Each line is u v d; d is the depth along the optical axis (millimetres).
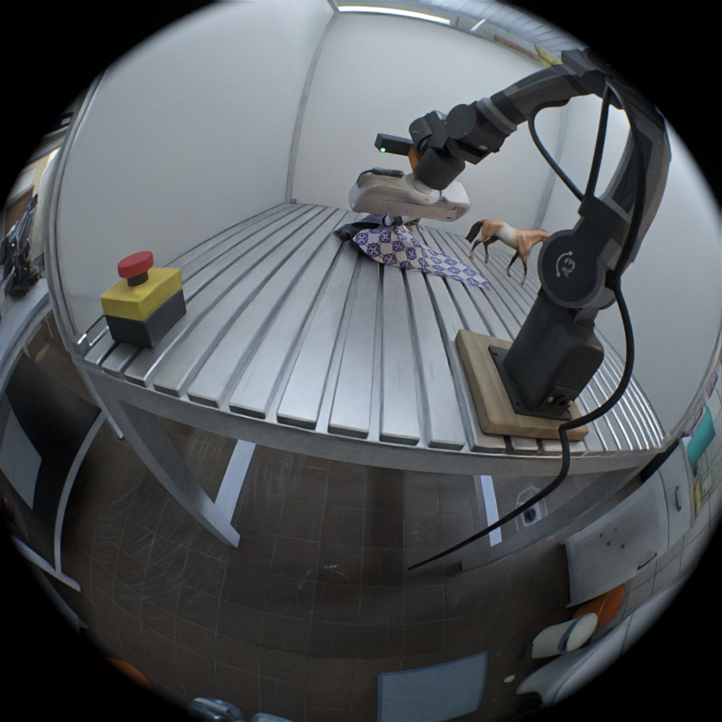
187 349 220
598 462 246
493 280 540
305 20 188
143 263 181
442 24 232
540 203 744
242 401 192
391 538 880
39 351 978
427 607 673
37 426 483
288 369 243
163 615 413
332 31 336
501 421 200
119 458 821
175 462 375
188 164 296
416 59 442
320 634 558
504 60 336
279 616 584
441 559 828
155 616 387
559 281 169
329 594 684
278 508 896
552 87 91
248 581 657
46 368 930
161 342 219
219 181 411
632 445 221
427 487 1070
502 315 401
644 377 346
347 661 479
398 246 464
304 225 632
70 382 969
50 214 68
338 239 537
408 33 331
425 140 284
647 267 322
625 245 97
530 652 387
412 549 854
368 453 231
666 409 263
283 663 429
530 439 211
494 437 207
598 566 537
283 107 504
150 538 640
